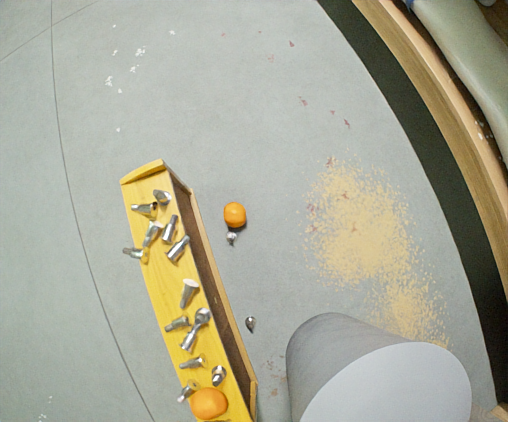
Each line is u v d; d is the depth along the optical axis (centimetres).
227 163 71.1
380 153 71.2
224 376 42.3
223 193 69.9
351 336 39.5
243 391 49.2
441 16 41.9
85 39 79.9
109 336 64.3
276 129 72.5
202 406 36.6
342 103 73.7
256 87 74.7
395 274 66.0
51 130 74.1
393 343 31.3
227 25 78.8
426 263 66.2
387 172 70.3
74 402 60.9
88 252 67.9
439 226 67.7
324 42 77.3
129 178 47.0
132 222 46.9
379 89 74.5
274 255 67.3
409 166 70.5
